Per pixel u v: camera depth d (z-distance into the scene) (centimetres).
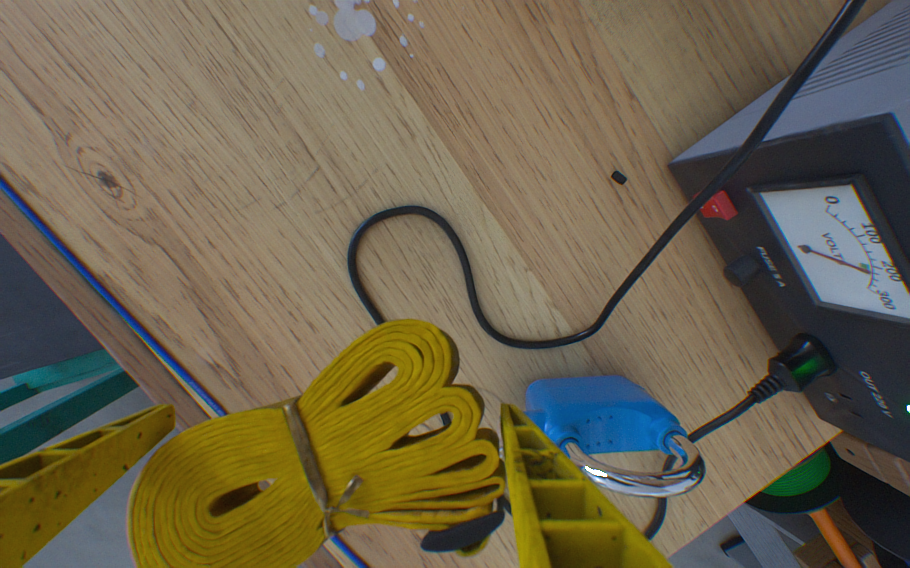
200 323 26.7
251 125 25.5
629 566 7.4
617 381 28.1
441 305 27.9
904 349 20.1
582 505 9.0
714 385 30.3
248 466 12.2
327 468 12.1
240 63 25.1
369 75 25.8
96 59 24.4
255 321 27.0
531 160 27.2
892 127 14.8
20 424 51.1
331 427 12.2
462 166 26.9
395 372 28.2
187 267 26.2
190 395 27.3
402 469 11.9
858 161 16.4
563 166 27.5
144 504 12.3
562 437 23.0
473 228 27.4
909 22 21.7
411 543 29.8
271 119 25.6
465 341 28.3
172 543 12.1
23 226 25.1
